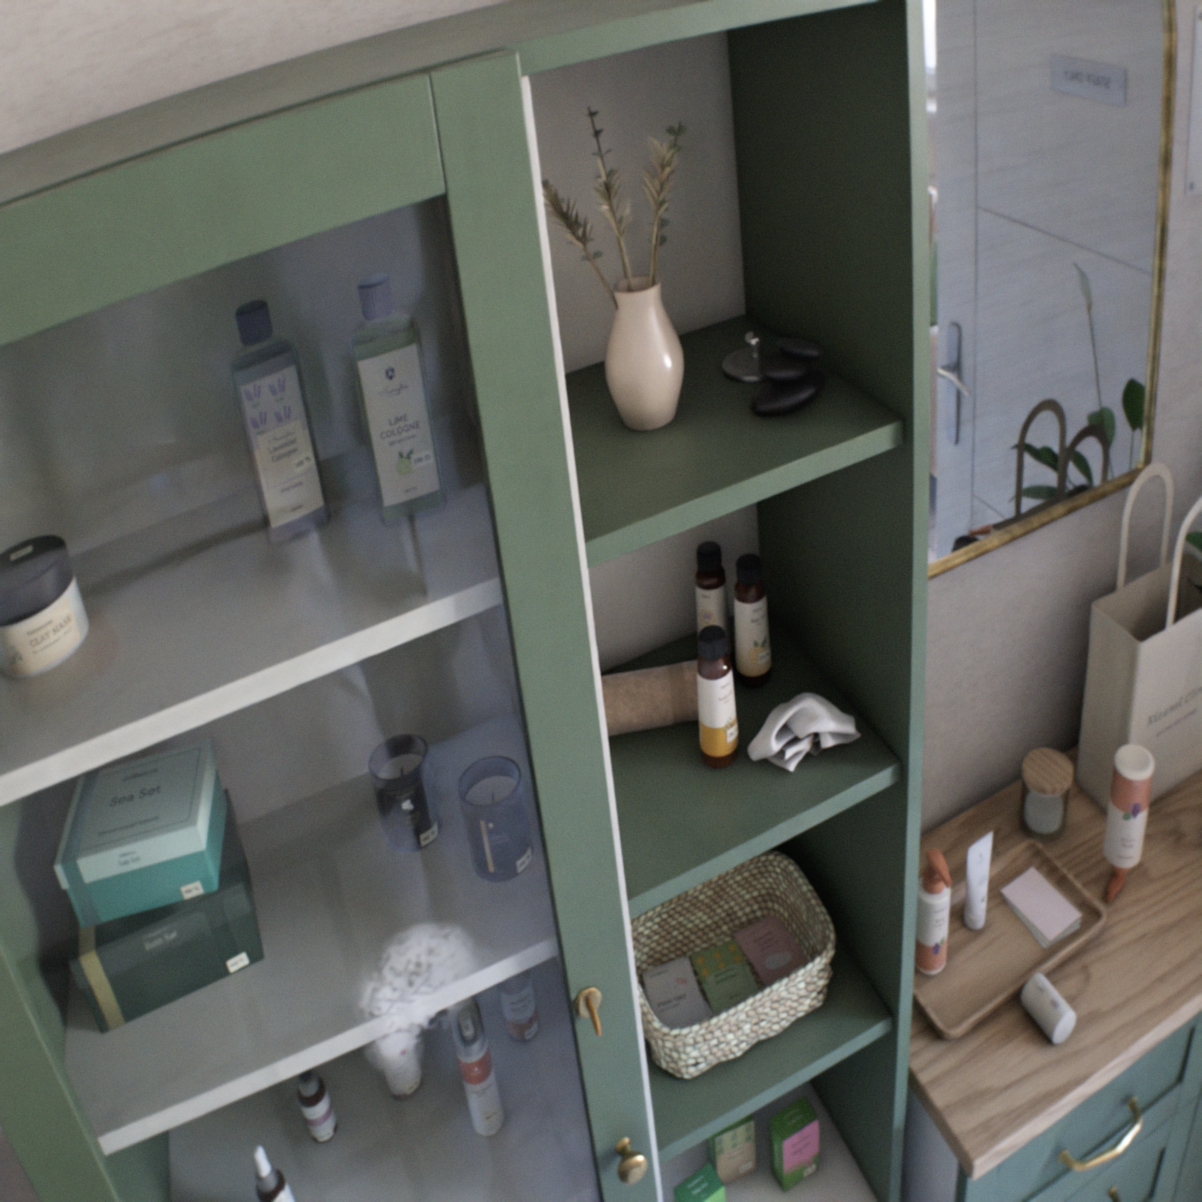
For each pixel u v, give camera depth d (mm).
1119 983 1277
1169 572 1499
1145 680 1392
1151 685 1403
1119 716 1435
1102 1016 1247
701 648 1015
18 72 829
